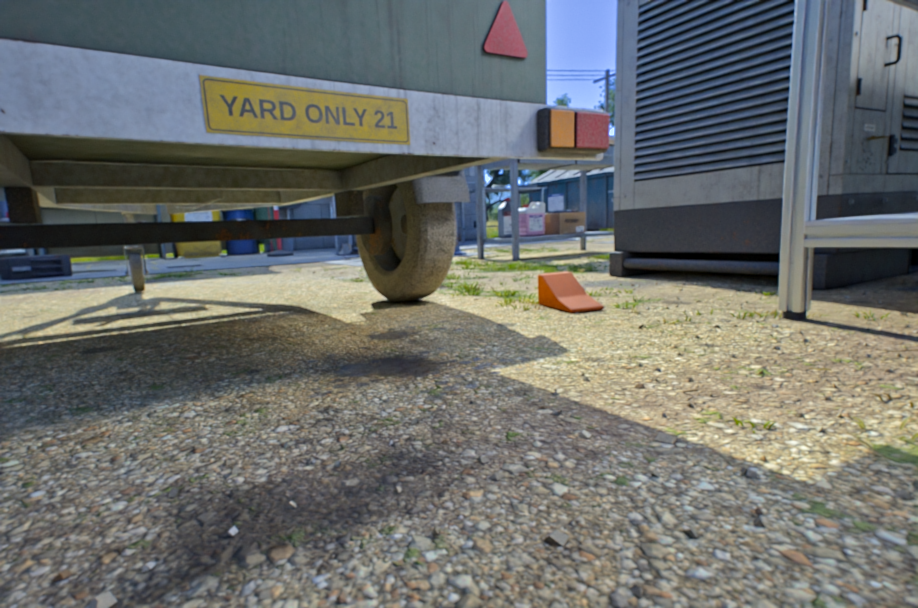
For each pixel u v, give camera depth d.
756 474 0.542
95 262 6.669
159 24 0.667
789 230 1.283
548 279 1.644
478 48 0.914
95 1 0.633
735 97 1.929
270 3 0.732
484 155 0.927
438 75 0.878
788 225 1.283
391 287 1.861
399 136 0.836
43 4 0.610
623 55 2.304
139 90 0.652
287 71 0.750
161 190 2.157
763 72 1.881
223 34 0.705
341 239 8.621
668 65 2.170
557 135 0.967
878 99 1.763
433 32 0.866
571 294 1.603
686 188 2.120
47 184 1.359
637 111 2.275
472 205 9.939
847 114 1.670
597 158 1.074
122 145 1.192
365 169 1.595
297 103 0.749
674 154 2.148
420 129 0.855
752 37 1.900
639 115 2.293
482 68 0.922
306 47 0.761
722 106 1.983
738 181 1.952
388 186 1.967
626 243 2.385
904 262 2.015
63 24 0.620
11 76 0.591
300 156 1.434
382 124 0.819
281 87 0.736
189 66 0.677
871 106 1.743
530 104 0.970
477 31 0.910
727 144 1.975
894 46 1.782
